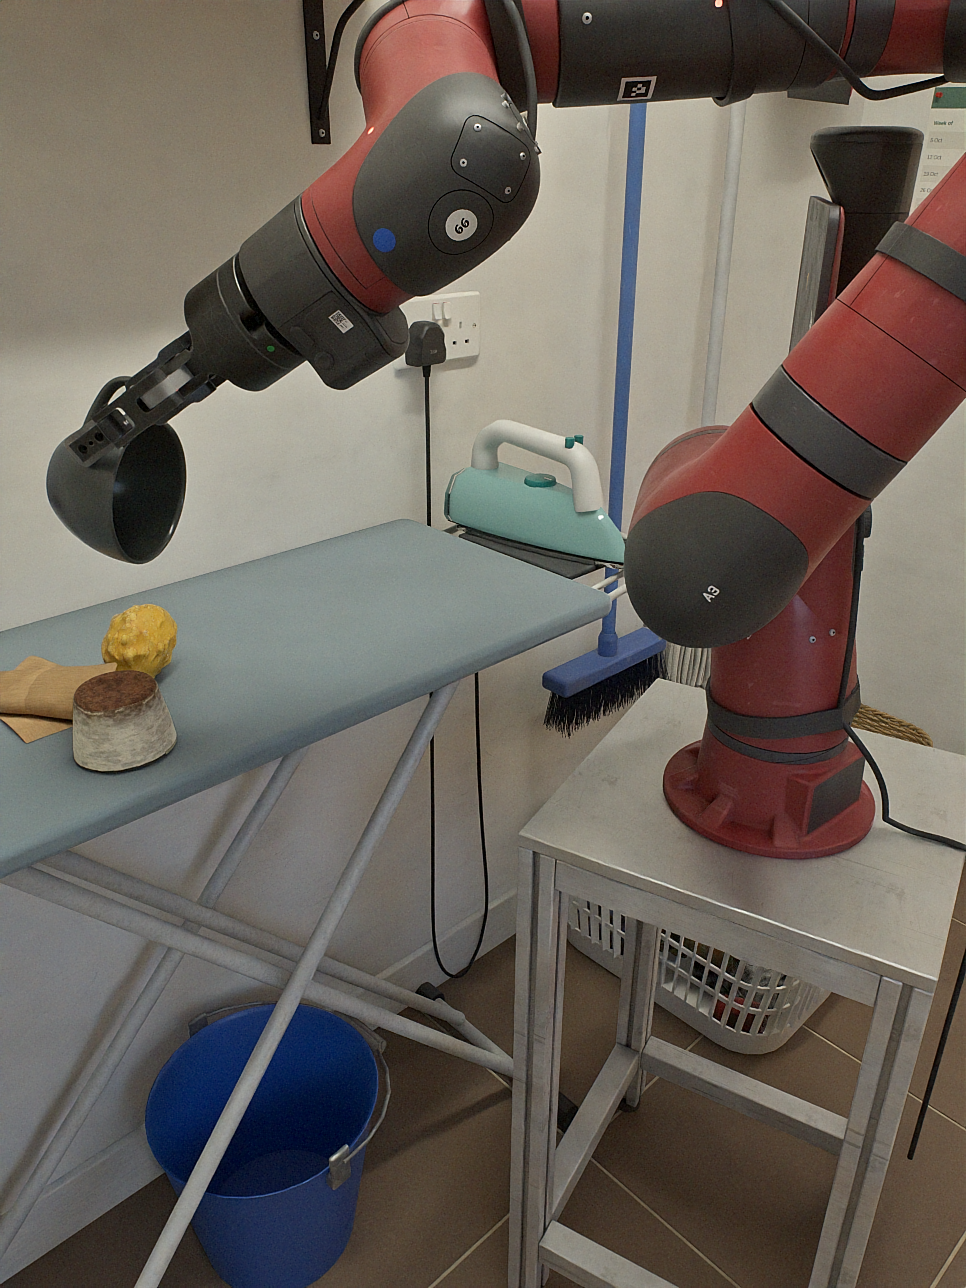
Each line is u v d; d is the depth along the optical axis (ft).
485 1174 4.693
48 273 3.121
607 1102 4.517
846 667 2.899
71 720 2.811
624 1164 4.744
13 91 2.898
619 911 3.057
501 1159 4.764
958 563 6.404
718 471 2.192
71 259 3.155
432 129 1.727
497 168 1.746
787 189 5.725
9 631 3.344
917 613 6.708
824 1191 4.627
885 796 3.052
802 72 2.130
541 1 2.005
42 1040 4.026
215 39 3.246
